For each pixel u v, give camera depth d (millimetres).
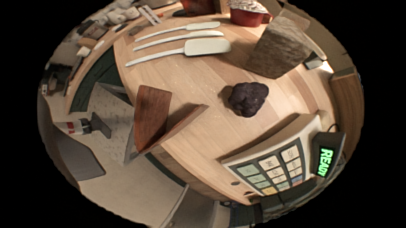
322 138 77
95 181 243
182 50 184
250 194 168
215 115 186
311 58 108
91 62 297
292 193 73
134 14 176
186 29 186
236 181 177
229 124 182
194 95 191
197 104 190
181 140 196
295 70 156
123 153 322
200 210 638
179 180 1126
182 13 180
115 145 328
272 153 127
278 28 51
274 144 129
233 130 181
